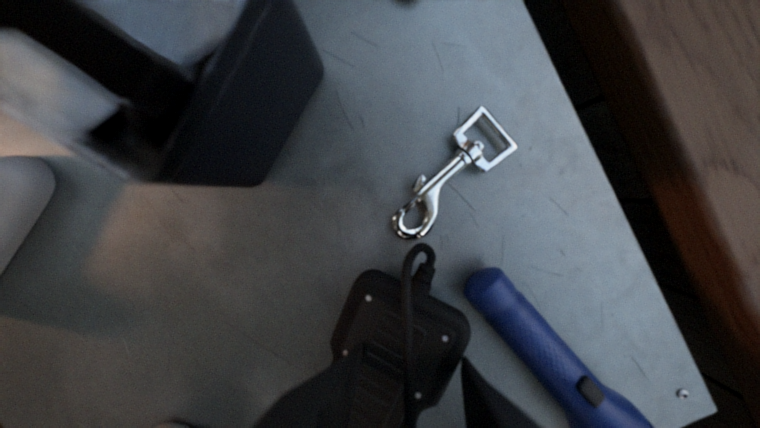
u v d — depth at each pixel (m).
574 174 0.181
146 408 0.208
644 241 0.241
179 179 0.108
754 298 0.166
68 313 0.202
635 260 0.186
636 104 0.168
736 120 0.156
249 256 0.193
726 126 0.156
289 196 0.188
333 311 0.196
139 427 0.210
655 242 0.231
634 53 0.156
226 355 0.202
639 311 0.189
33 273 0.200
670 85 0.155
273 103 0.137
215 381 0.204
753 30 0.151
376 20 0.175
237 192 0.189
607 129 0.219
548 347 0.161
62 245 0.197
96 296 0.200
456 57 0.175
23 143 0.190
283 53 0.122
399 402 0.164
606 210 0.183
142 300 0.199
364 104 0.180
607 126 0.218
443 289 0.192
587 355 0.194
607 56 0.170
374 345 0.166
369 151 0.183
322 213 0.189
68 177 0.191
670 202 0.180
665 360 0.192
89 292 0.200
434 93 0.178
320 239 0.191
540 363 0.163
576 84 0.224
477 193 0.184
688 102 0.155
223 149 0.122
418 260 0.190
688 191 0.166
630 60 0.159
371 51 0.177
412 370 0.139
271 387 0.203
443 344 0.156
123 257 0.196
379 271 0.180
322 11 0.175
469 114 0.179
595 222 0.184
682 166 0.162
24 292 0.201
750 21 0.150
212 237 0.193
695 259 0.184
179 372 0.204
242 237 0.192
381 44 0.176
